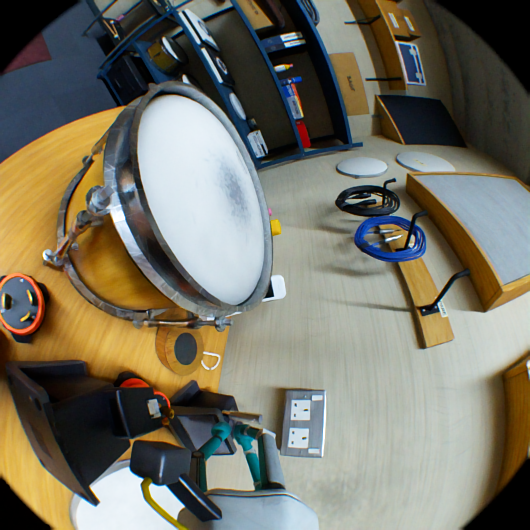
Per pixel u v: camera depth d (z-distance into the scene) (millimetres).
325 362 377
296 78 786
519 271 135
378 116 1056
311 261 581
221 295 159
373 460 190
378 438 219
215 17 432
